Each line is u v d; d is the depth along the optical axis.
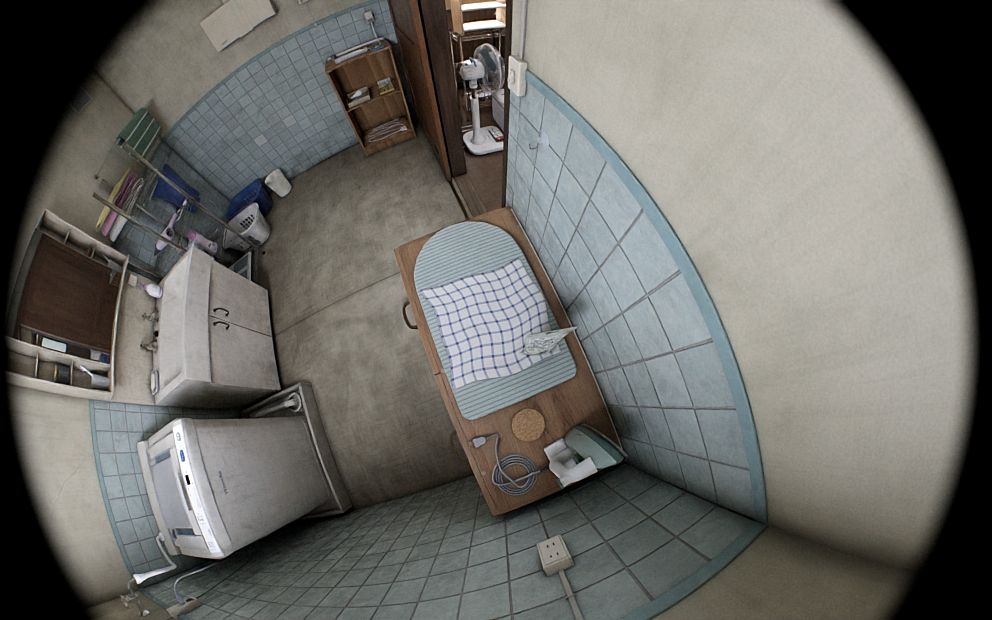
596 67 0.242
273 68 0.866
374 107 1.681
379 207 1.791
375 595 0.445
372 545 0.781
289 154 1.671
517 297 0.807
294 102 1.246
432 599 0.410
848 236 0.076
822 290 0.120
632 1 0.114
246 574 0.527
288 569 0.605
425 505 1.130
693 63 0.126
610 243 0.458
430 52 0.832
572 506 0.648
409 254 0.873
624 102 0.247
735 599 0.143
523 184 0.716
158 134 0.481
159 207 0.783
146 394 0.640
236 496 0.670
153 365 0.729
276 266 1.729
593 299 0.621
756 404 0.238
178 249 0.814
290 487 1.012
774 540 0.177
